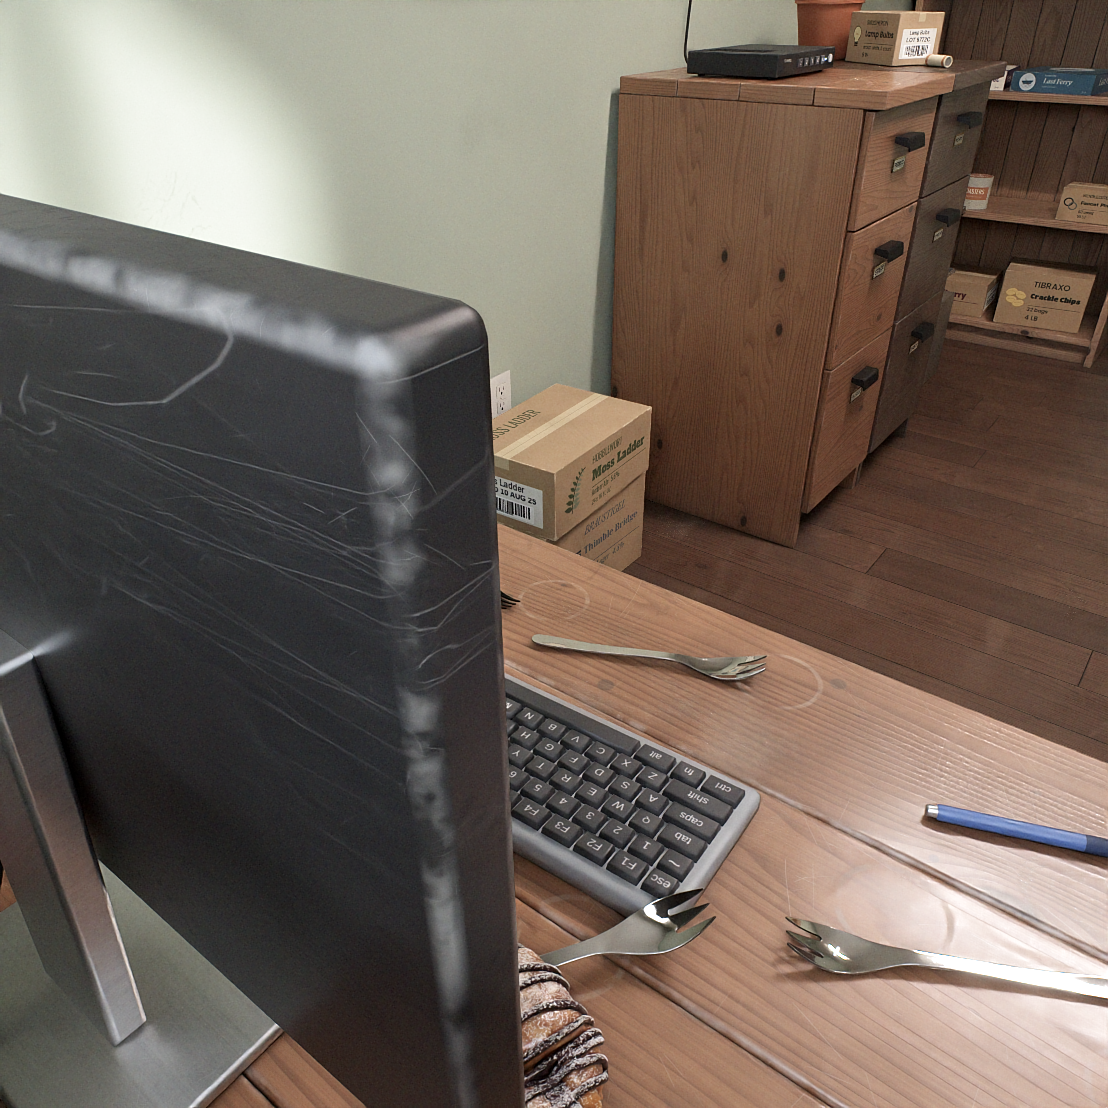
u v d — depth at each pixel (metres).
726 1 2.337
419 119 1.659
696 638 0.800
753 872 0.589
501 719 0.231
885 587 2.178
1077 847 0.596
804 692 0.738
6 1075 0.474
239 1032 0.492
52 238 0.222
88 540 0.277
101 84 1.209
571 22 1.898
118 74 1.222
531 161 1.940
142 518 0.245
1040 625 2.045
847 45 2.321
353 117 1.544
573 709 0.703
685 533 2.401
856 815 0.629
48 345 0.233
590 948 0.522
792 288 2.022
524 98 1.860
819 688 0.742
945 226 2.414
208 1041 0.488
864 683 0.746
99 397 0.229
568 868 0.573
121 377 0.216
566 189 2.065
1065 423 2.966
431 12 1.602
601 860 0.569
